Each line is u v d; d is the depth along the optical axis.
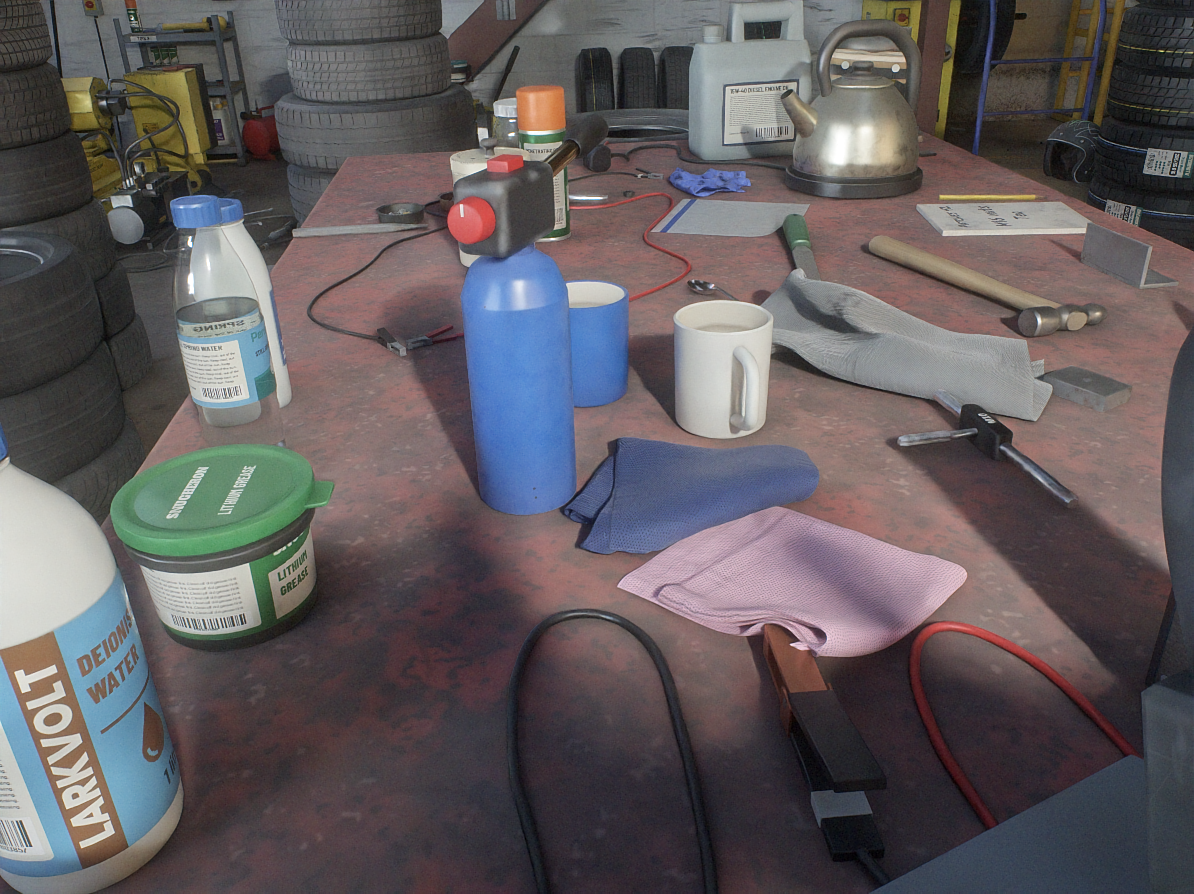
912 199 1.537
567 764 0.509
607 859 0.456
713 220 1.463
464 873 0.452
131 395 3.167
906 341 0.888
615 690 0.558
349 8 2.983
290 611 0.612
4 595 0.378
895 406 0.877
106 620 0.414
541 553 0.685
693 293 1.169
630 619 0.616
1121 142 3.490
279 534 0.582
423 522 0.726
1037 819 0.089
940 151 1.856
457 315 1.127
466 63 5.899
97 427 2.273
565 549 0.688
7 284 2.022
